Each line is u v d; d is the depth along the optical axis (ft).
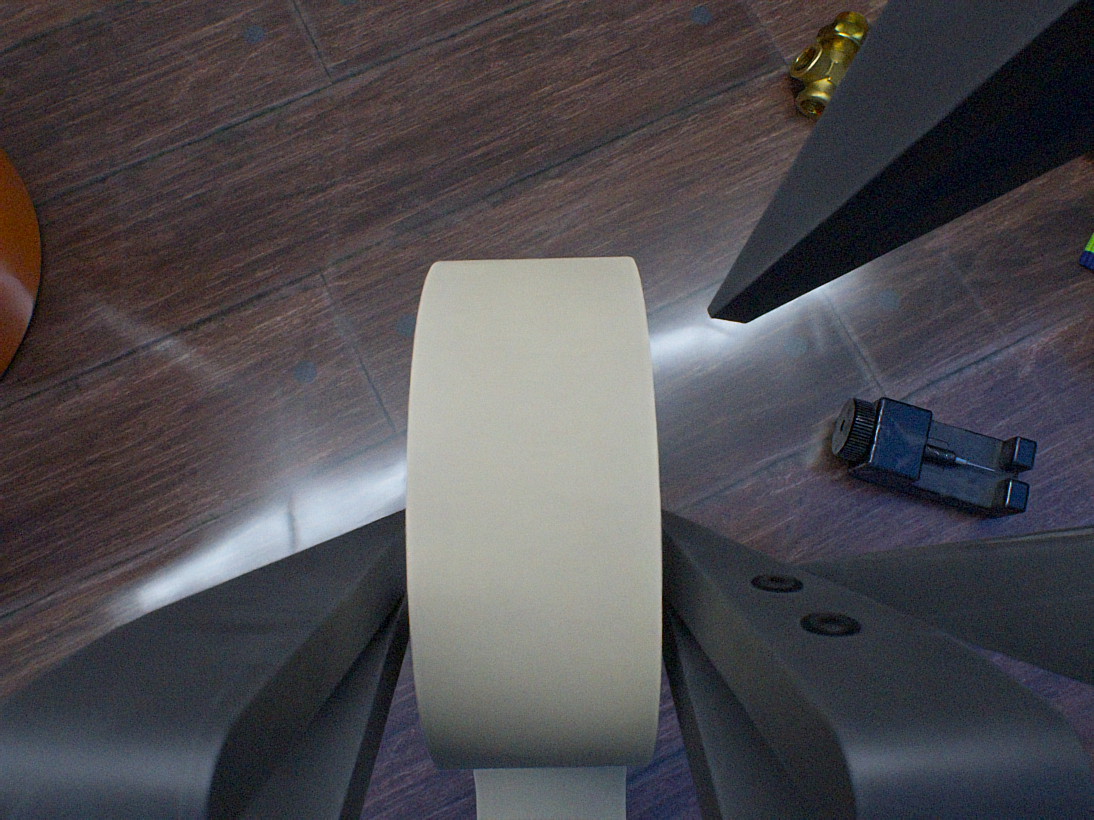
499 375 0.392
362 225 1.336
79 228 1.328
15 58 1.395
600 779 0.627
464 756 0.423
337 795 0.341
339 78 1.396
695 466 1.256
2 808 0.218
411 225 1.338
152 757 0.222
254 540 1.221
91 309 1.297
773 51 1.421
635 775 1.156
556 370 0.392
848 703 0.243
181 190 1.345
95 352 1.282
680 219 1.347
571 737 0.408
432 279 0.443
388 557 0.383
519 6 1.433
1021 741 0.229
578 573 0.372
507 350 0.399
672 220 1.347
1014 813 0.222
